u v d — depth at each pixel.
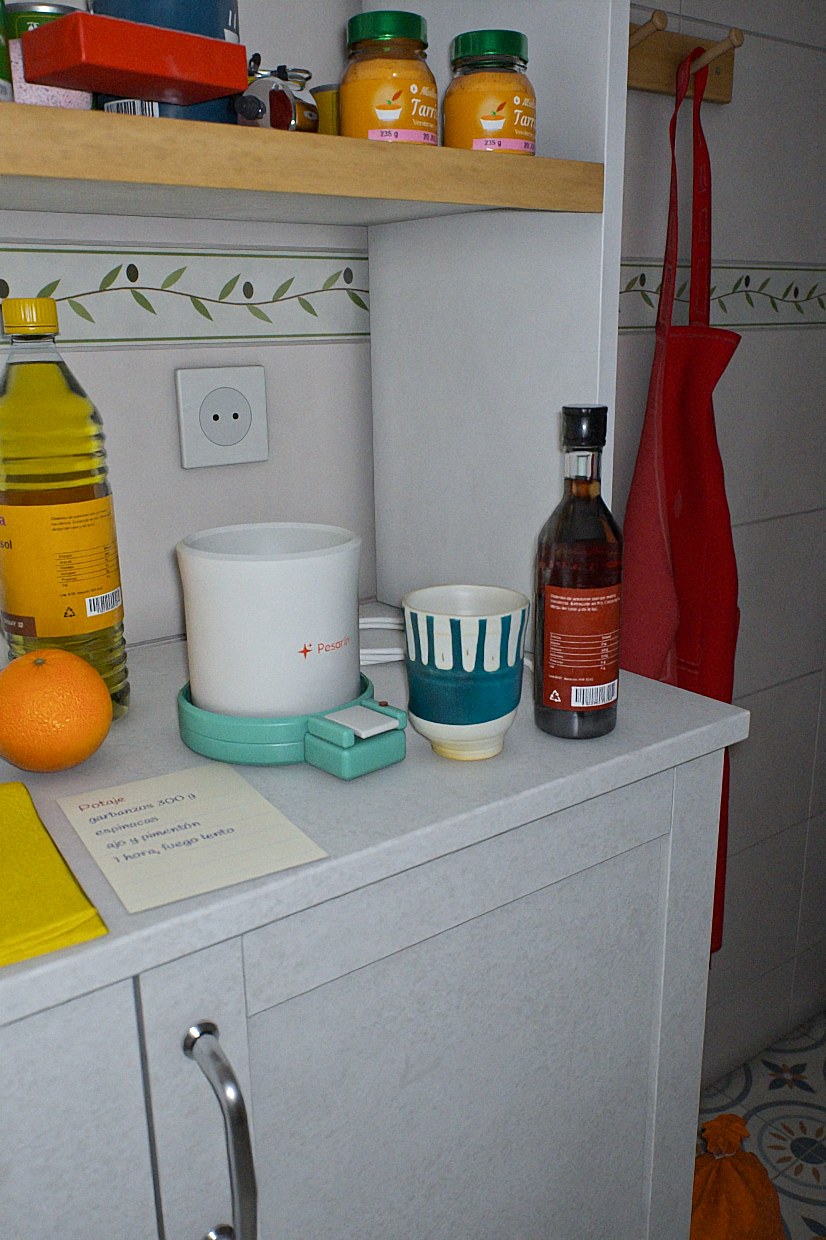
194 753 0.690
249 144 0.574
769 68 1.255
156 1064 0.523
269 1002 0.558
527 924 0.683
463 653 0.637
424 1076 0.654
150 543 0.912
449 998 0.653
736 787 1.538
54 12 0.693
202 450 0.915
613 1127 0.792
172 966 0.516
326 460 1.001
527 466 0.847
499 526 0.887
